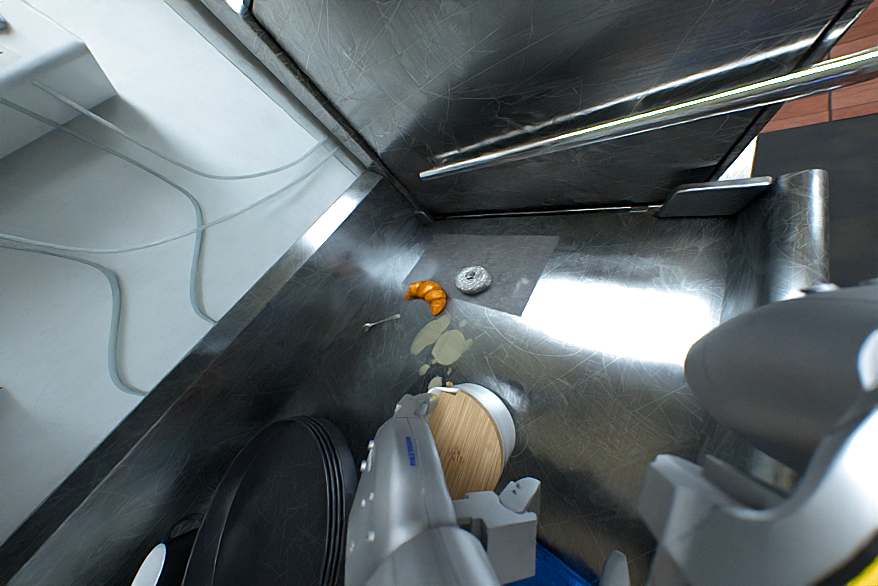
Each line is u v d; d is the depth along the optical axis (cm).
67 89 22.3
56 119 24.2
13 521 31.5
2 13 17.5
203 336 39.9
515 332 34.3
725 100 18.6
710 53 18.6
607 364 26.3
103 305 31.7
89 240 29.3
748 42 17.4
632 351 25.9
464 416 23.0
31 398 29.6
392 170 52.7
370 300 59.7
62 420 32.0
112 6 25.8
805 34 16.2
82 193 27.9
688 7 16.8
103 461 33.3
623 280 30.9
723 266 26.2
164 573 32.2
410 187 57.2
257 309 41.8
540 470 23.9
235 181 38.4
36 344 28.7
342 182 52.6
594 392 25.4
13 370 28.0
